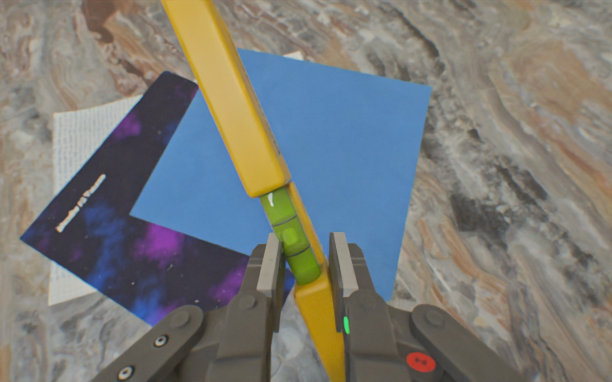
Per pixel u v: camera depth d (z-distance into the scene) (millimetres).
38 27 352
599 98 272
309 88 293
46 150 282
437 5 330
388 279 220
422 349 71
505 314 207
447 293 214
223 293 222
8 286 233
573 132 259
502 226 231
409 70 296
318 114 280
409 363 74
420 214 238
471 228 232
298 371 200
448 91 284
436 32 314
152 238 241
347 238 233
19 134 291
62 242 243
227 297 221
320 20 331
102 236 244
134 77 312
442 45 307
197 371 74
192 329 71
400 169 254
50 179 269
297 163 260
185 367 72
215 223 243
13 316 224
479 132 264
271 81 299
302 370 200
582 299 208
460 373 61
